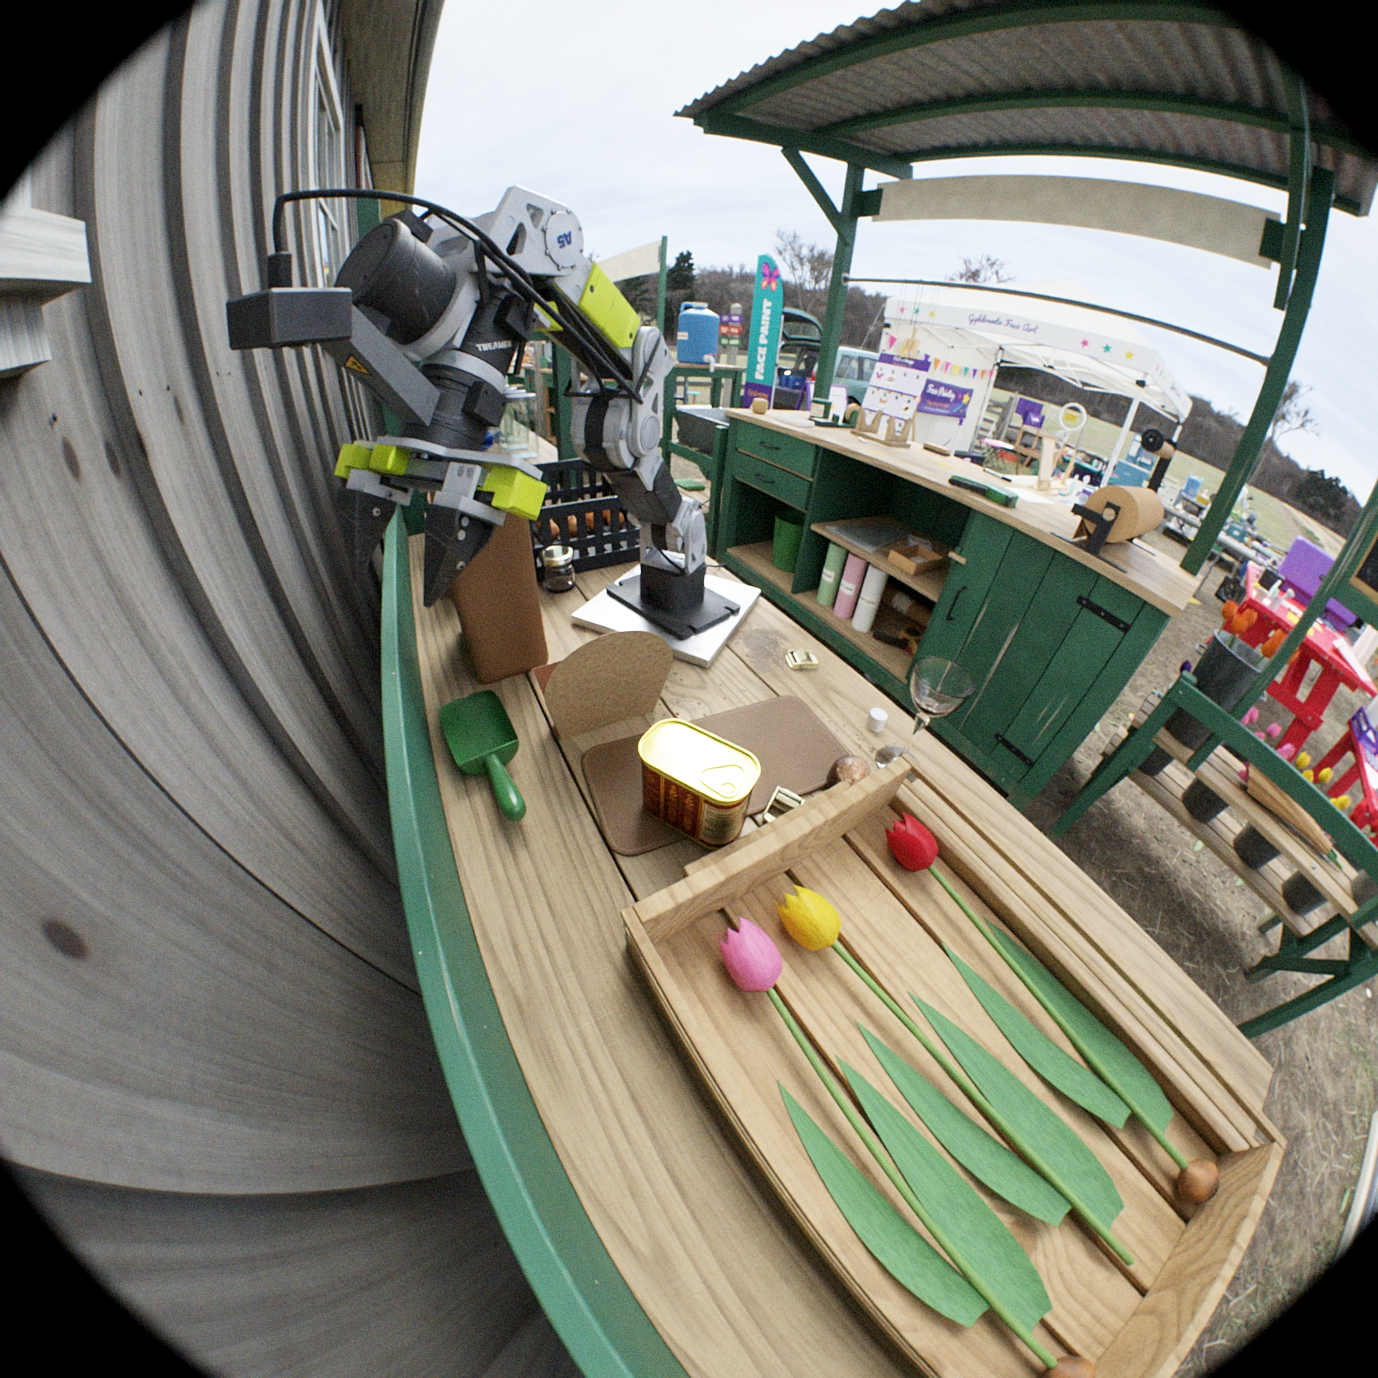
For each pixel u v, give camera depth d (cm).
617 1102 24.4
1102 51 32.7
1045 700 121.9
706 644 62.0
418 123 178.1
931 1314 12.8
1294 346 55.9
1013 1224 16.5
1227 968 91.3
